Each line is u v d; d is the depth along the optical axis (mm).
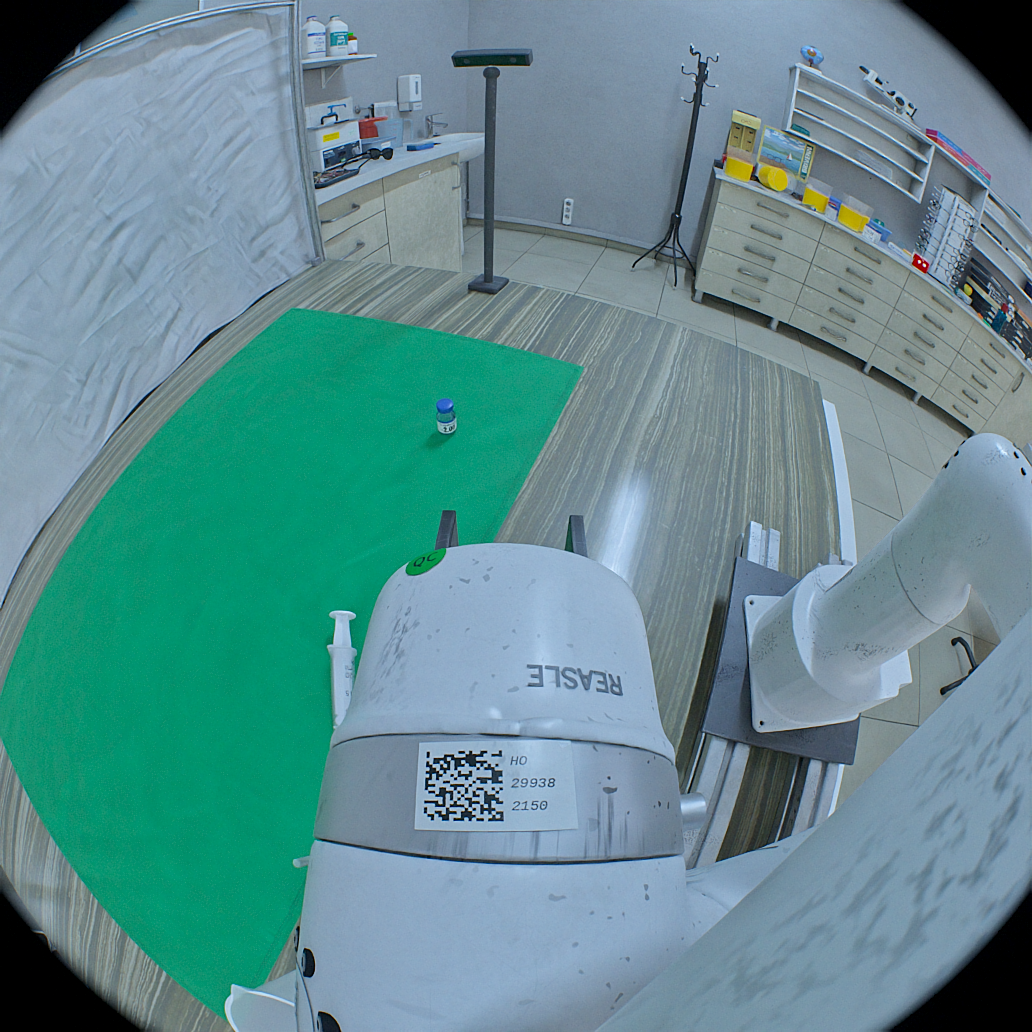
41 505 420
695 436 564
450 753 59
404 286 788
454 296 760
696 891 66
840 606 252
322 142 995
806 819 254
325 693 358
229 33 268
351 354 647
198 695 338
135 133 288
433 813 52
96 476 496
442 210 1582
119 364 524
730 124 1672
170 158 394
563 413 576
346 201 1061
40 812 178
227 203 583
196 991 119
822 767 287
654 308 2205
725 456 546
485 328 693
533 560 106
